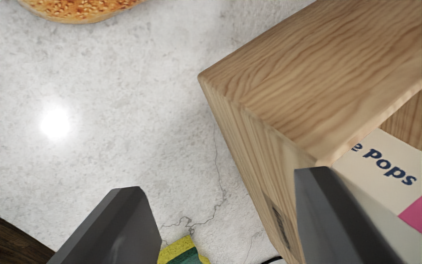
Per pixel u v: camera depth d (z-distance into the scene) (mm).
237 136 203
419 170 166
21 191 185
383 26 166
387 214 154
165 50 187
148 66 187
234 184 308
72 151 191
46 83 160
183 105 217
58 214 211
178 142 235
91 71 170
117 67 177
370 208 167
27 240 1251
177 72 200
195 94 218
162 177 247
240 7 199
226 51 212
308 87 149
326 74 151
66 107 173
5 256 1236
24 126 165
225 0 190
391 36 155
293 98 147
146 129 212
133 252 53
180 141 235
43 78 157
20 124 163
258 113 148
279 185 181
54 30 148
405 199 154
